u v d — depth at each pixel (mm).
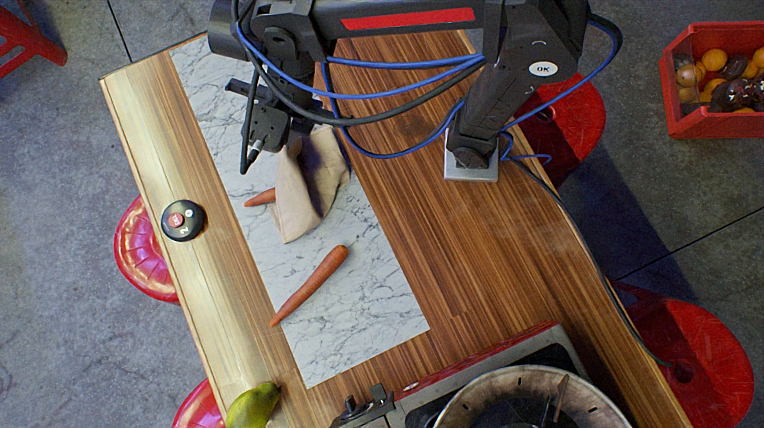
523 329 715
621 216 1482
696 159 1511
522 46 369
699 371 953
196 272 755
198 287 750
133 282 1040
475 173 754
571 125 1076
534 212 753
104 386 1439
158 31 1695
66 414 1426
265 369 719
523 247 742
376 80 814
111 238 1538
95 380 1443
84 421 1419
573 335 710
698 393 943
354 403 654
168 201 783
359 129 796
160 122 814
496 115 540
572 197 1502
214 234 767
